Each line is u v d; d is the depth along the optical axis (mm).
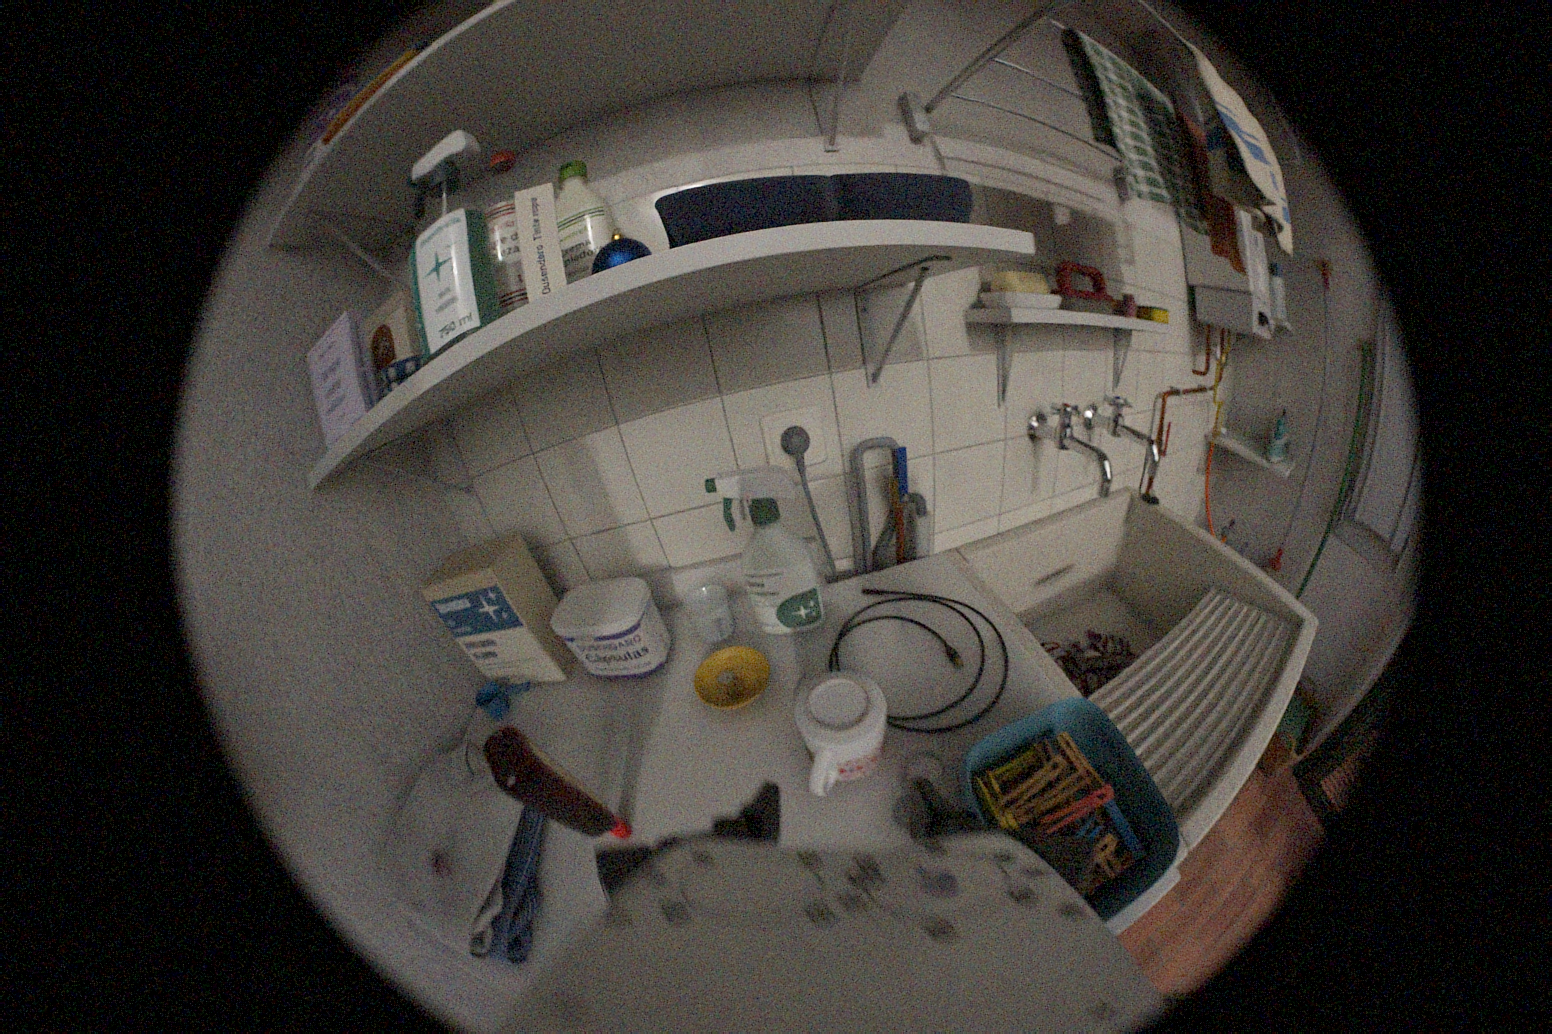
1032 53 189
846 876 50
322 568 154
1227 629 283
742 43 167
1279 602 209
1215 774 125
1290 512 413
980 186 354
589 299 173
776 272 237
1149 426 599
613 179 294
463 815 163
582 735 335
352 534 214
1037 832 158
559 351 309
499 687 363
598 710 372
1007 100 267
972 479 568
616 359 405
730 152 306
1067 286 369
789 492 381
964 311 440
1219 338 520
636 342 401
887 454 524
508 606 352
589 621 379
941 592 474
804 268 239
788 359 444
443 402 249
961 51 216
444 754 233
